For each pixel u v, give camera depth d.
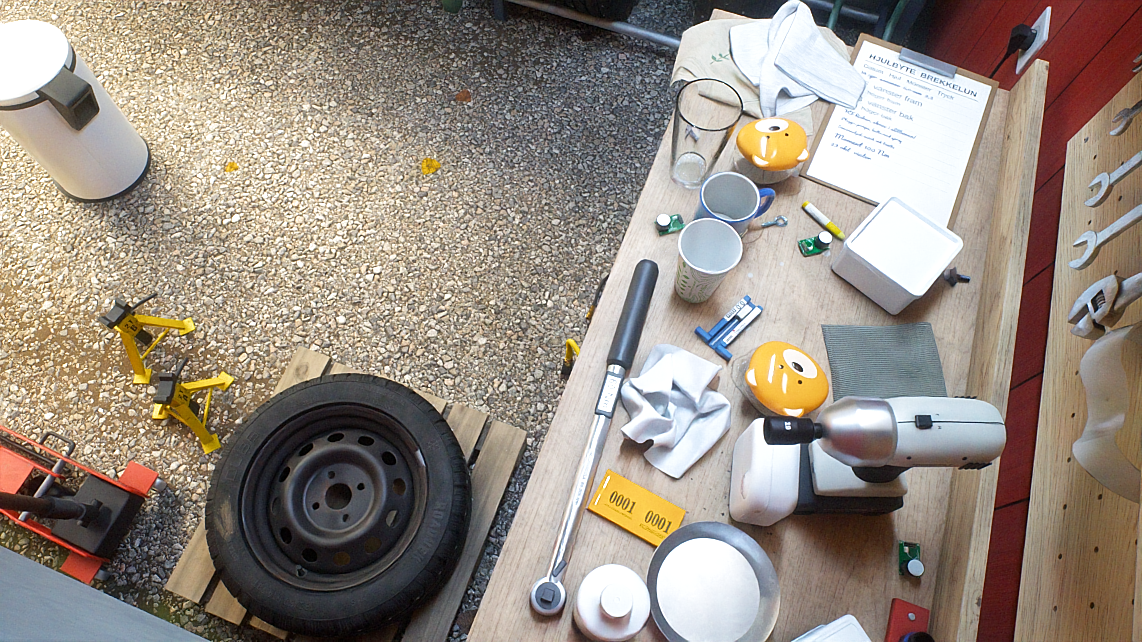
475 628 0.826
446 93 2.262
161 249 2.031
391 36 2.357
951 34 1.851
